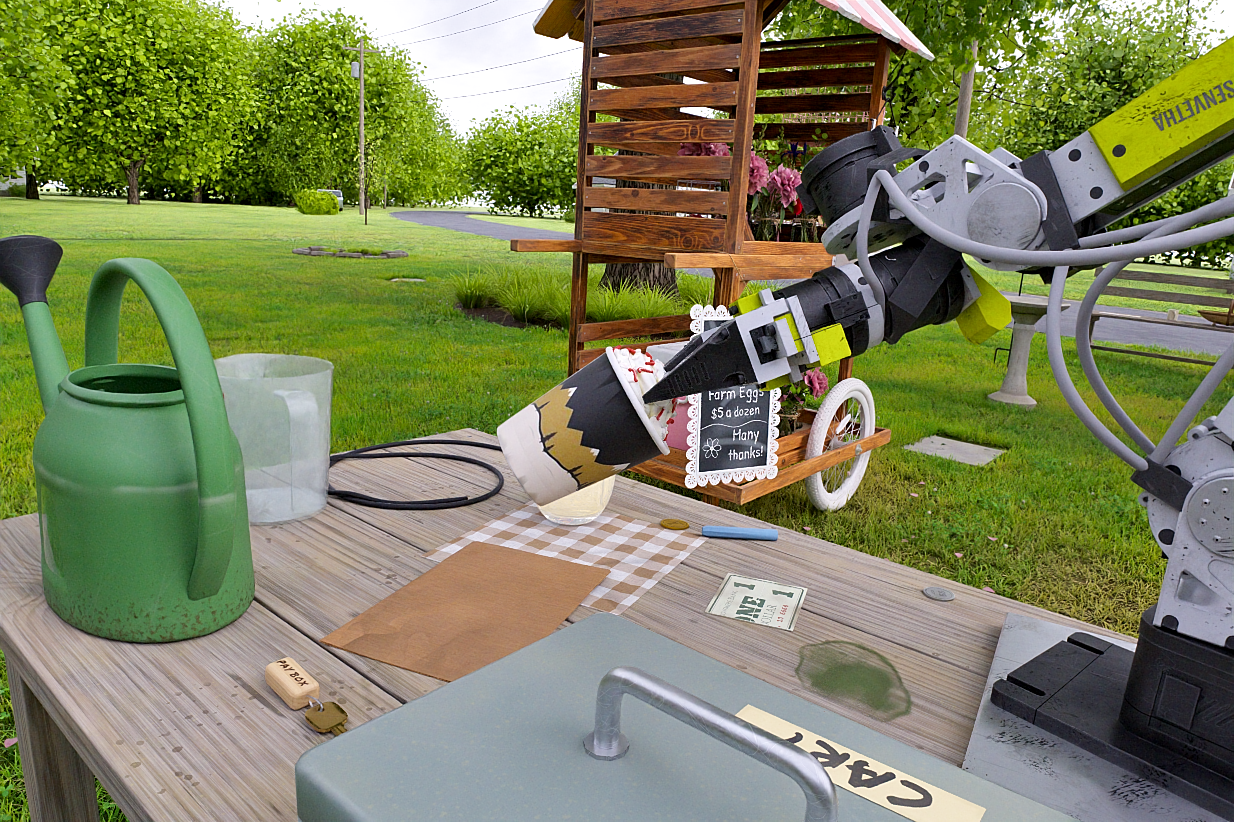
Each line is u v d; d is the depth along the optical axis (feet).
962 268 1.704
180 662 1.674
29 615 1.808
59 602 1.773
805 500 10.454
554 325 24.318
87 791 2.341
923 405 16.720
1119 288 25.081
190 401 1.581
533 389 15.886
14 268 2.217
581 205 8.888
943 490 11.175
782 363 1.545
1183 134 1.319
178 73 152.151
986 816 0.963
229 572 1.802
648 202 8.310
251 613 1.894
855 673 1.796
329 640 1.788
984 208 1.548
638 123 8.248
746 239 7.900
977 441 14.162
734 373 1.560
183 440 1.712
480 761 1.013
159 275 1.678
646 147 9.554
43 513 1.791
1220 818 1.311
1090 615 7.792
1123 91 139.499
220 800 1.297
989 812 0.970
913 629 2.014
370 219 128.070
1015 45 76.958
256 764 1.389
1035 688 1.630
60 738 2.256
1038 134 145.445
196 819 1.253
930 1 24.619
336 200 146.985
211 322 21.280
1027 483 11.822
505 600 2.032
